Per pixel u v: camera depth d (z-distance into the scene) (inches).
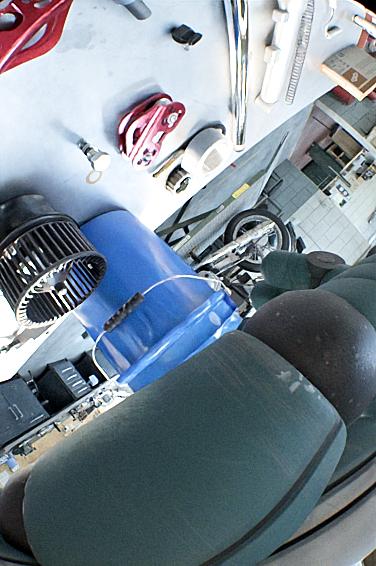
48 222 11.90
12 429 97.59
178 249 82.14
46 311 14.54
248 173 144.10
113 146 14.43
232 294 87.18
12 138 9.00
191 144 18.82
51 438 146.38
